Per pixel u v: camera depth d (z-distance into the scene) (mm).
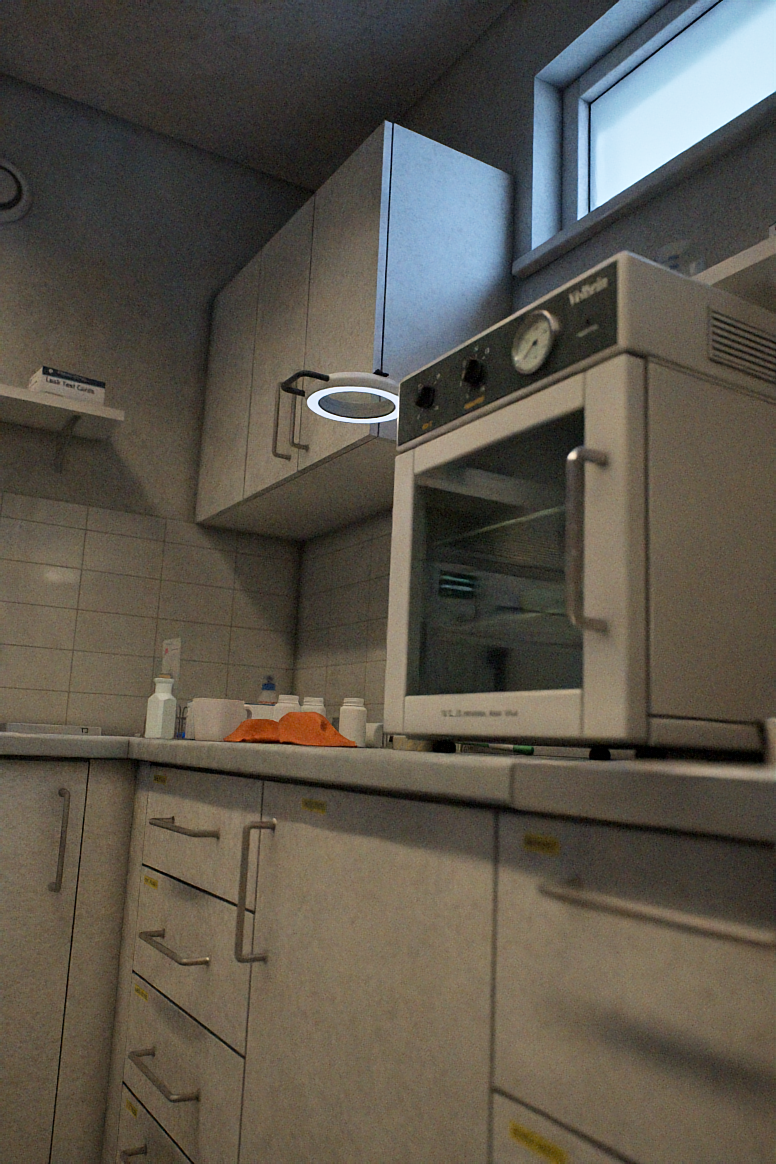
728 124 1439
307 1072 1036
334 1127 974
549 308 1047
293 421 1903
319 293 1967
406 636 1220
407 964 900
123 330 2439
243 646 2488
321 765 1050
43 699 2207
